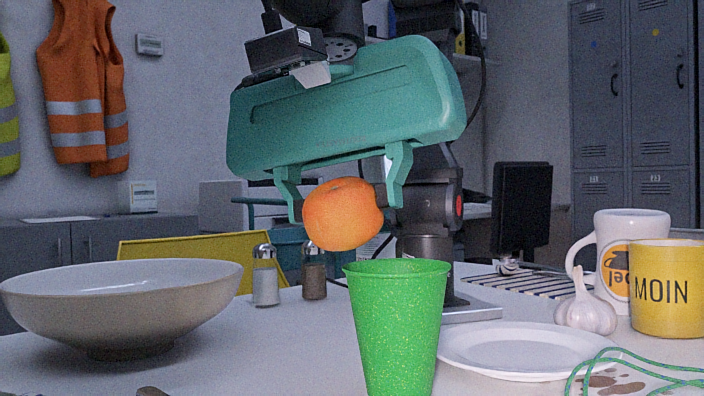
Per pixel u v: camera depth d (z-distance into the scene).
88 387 0.510
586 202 3.034
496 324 0.619
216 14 2.706
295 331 0.683
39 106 2.222
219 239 1.319
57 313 0.510
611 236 0.715
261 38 0.403
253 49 0.407
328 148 0.456
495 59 3.940
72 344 0.550
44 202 2.236
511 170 2.715
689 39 2.635
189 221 2.172
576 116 3.054
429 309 0.435
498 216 2.726
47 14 2.237
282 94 0.483
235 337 0.664
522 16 3.774
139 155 2.476
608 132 2.932
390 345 0.434
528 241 2.820
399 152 0.437
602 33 2.932
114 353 0.581
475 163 3.979
